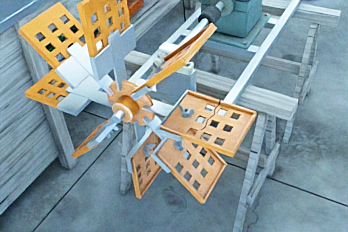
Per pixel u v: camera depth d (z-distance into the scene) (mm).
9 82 1526
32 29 1030
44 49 1032
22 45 1513
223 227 1711
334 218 1715
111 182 1916
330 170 1901
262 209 1765
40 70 1600
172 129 973
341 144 2015
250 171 1470
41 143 1790
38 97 1180
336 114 2171
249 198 1517
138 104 1086
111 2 934
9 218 1799
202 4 1544
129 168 1167
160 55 1259
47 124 1788
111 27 963
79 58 1076
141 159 1212
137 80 1423
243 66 2525
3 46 1442
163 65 1016
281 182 1872
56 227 1753
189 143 1150
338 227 1683
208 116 1017
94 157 2036
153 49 2714
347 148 1994
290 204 1776
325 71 2446
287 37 2736
